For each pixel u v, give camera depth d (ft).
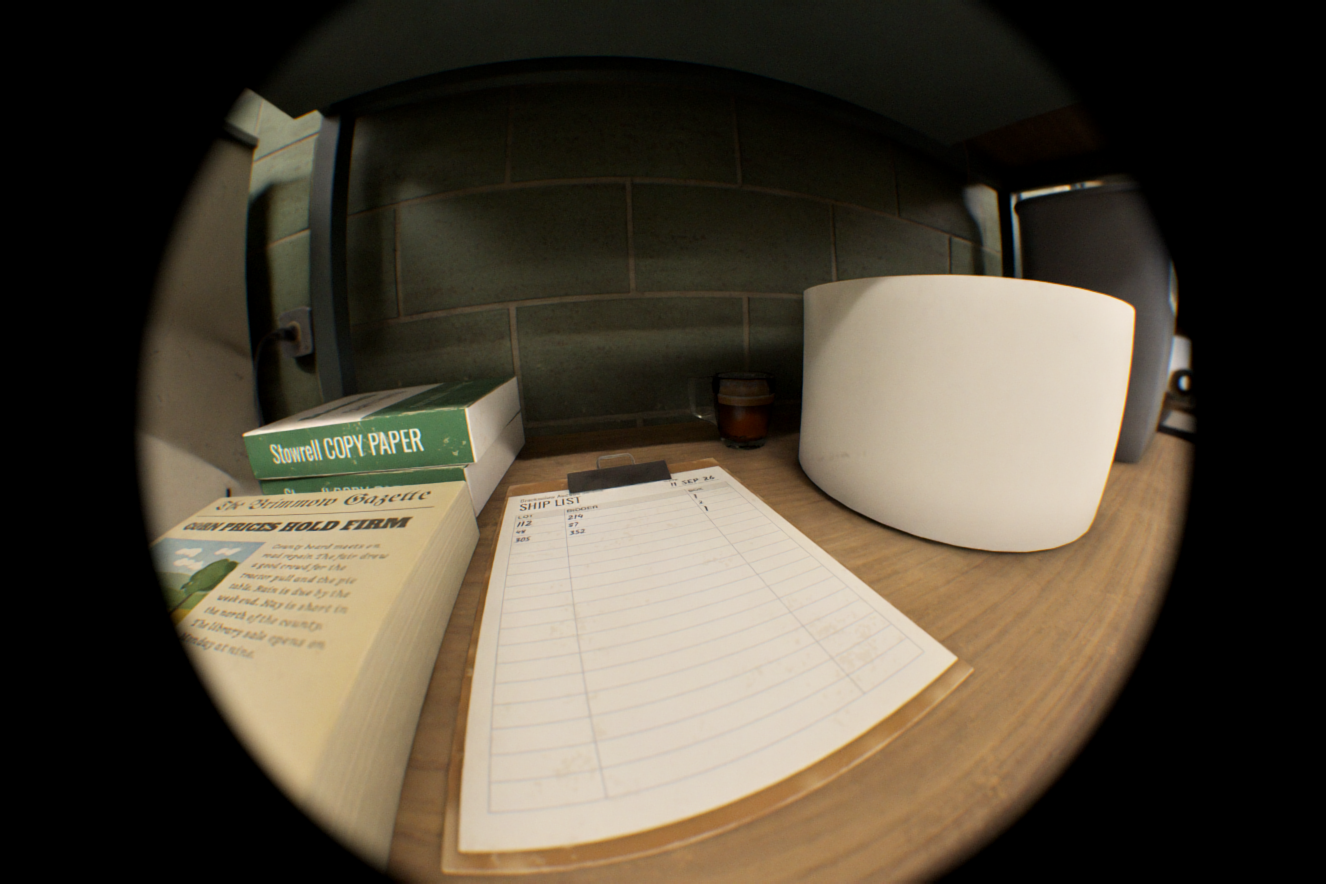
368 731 0.219
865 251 2.048
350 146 1.085
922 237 2.119
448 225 1.527
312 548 0.442
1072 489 0.469
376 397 1.166
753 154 1.752
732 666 0.442
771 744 0.312
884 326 0.697
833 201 1.926
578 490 1.044
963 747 0.238
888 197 1.986
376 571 0.419
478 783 0.249
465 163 1.455
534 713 0.361
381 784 0.192
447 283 1.607
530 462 1.351
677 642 0.496
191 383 0.747
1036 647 0.324
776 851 0.190
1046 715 0.215
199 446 0.789
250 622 0.244
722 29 0.719
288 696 0.179
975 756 0.219
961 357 0.565
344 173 1.102
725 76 1.326
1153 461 0.713
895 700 0.331
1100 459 0.444
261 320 1.321
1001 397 0.521
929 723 0.291
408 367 1.657
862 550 0.700
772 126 1.722
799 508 0.917
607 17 0.654
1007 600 0.444
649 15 0.658
